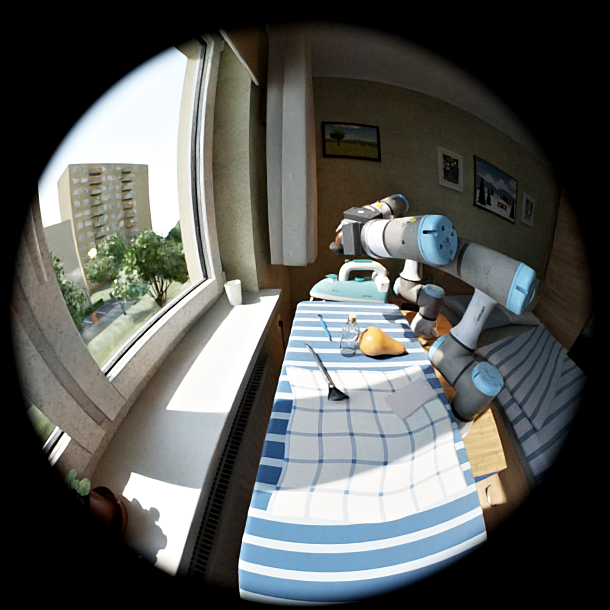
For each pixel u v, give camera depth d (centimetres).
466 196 102.9
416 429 24.8
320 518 14.2
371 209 40.4
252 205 66.2
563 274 70.7
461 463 16.3
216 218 67.5
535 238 93.4
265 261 90.3
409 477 17.6
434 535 7.8
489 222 107.6
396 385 34.2
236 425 42.3
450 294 145.9
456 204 109.5
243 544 9.9
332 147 103.7
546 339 67.8
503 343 76.5
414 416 27.2
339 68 55.4
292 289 167.5
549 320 98.6
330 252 148.1
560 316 79.0
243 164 55.8
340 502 16.2
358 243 30.8
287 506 15.9
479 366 27.8
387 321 54.8
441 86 42.7
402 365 38.9
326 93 77.2
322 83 71.3
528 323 91.4
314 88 75.0
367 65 46.9
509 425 43.9
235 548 18.4
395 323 53.7
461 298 121.4
